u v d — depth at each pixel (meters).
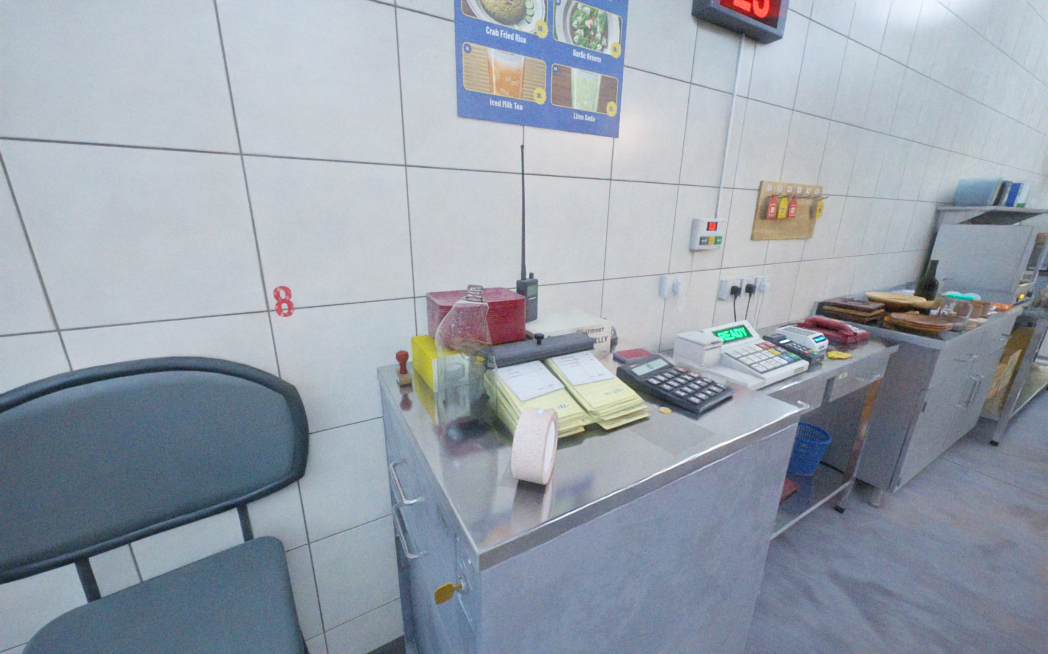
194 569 0.751
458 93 0.882
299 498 0.934
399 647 1.200
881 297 1.934
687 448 0.629
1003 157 2.931
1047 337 4.648
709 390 0.792
